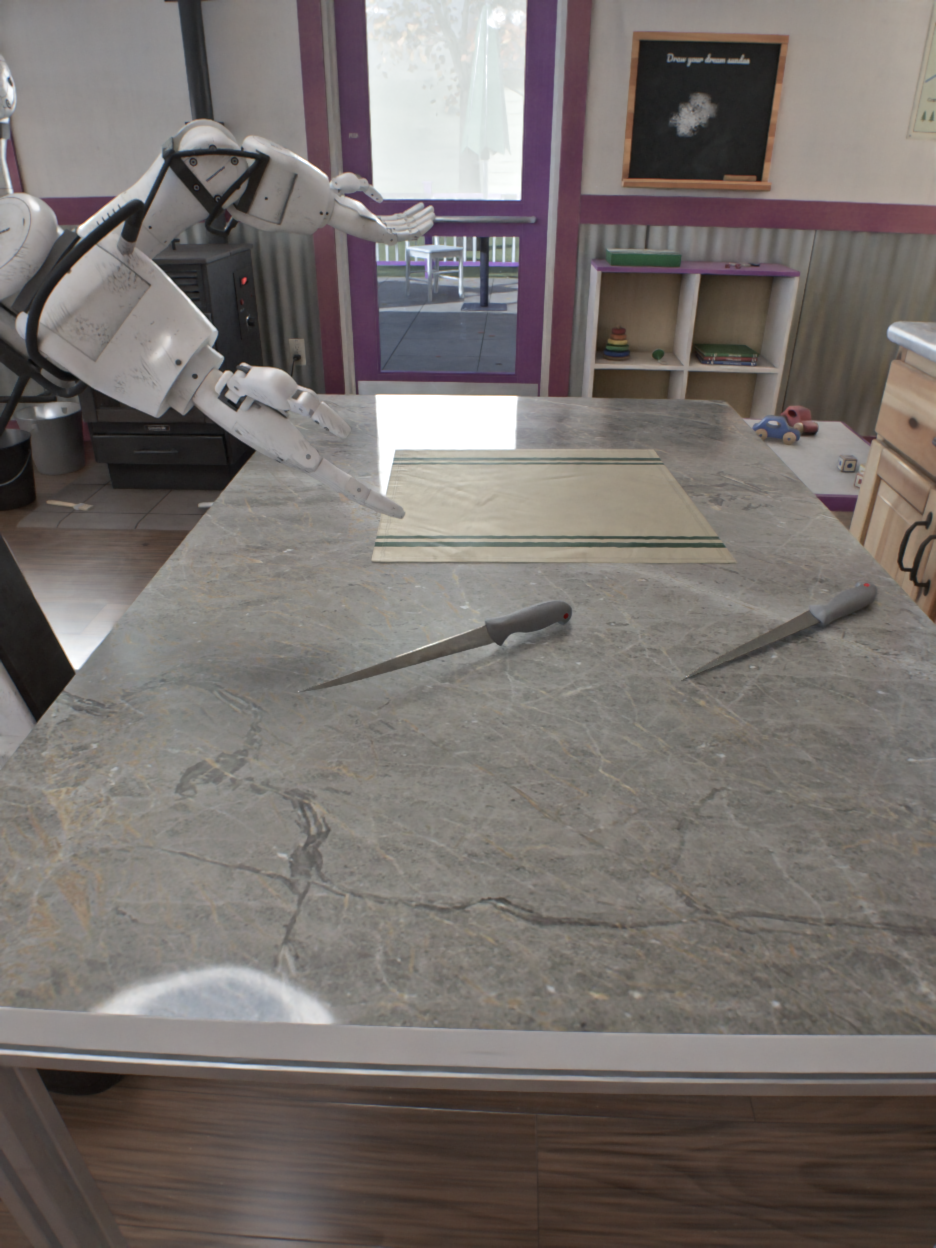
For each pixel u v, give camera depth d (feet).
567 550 2.863
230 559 2.795
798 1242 3.203
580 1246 3.205
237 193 3.224
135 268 1.798
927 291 10.803
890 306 10.948
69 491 10.522
